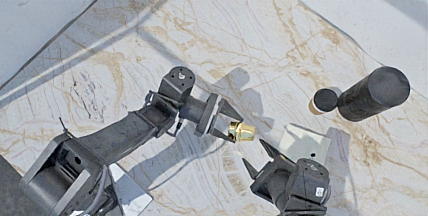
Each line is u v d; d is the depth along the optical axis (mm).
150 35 1021
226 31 1026
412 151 949
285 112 971
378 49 961
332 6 970
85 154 524
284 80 993
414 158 945
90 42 1015
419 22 788
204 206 912
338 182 929
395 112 973
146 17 1034
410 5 775
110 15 1035
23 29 904
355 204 916
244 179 929
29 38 944
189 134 955
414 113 973
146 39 1018
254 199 917
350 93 880
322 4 993
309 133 925
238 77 994
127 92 981
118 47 1012
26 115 964
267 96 981
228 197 918
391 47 918
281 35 1024
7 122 960
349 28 998
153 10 1040
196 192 920
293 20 1035
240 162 939
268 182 696
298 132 925
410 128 963
